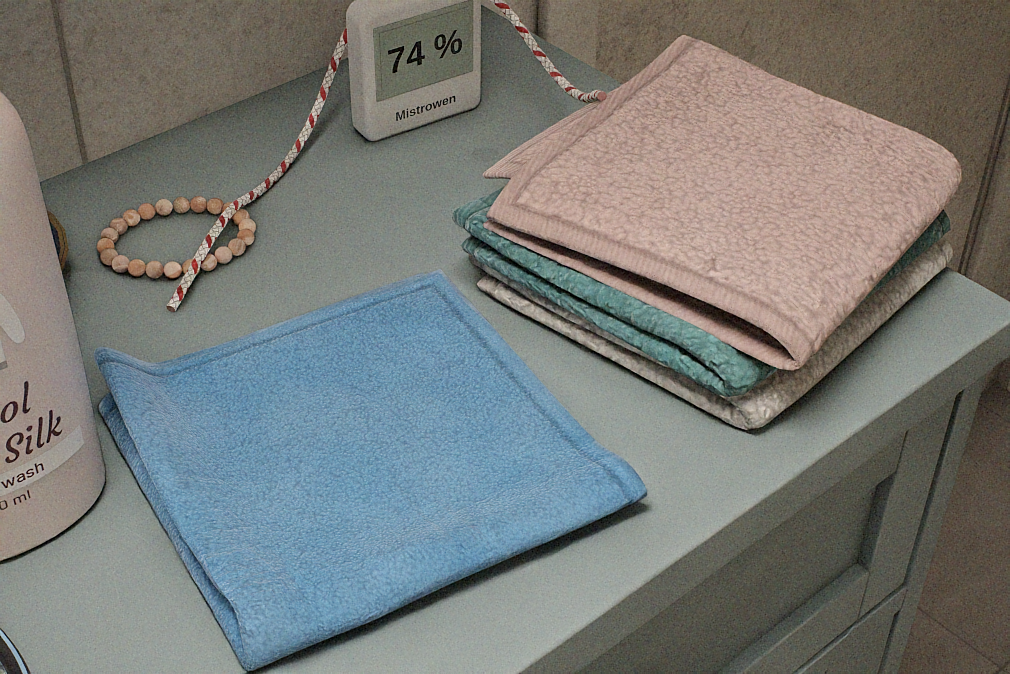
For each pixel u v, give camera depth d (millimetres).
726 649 661
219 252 668
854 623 737
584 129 647
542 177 619
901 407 613
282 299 654
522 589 531
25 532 533
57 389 514
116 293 656
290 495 553
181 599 526
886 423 611
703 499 565
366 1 712
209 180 723
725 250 584
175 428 566
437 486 558
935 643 1490
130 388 573
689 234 592
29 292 486
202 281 663
